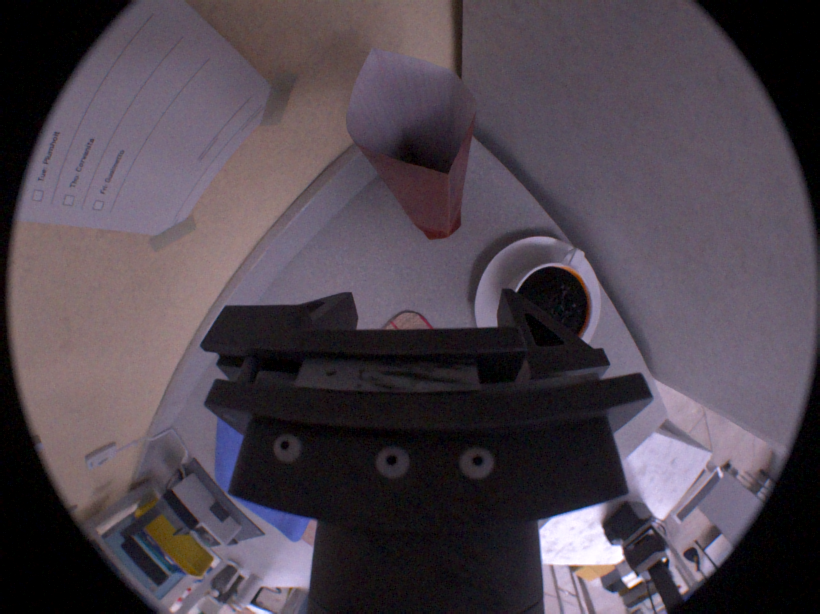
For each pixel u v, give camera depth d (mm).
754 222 64
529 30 116
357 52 151
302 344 59
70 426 124
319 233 342
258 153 178
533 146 245
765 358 81
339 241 339
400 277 332
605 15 65
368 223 333
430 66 109
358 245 336
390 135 191
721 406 158
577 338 86
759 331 85
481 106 260
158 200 127
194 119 106
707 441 1018
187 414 414
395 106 173
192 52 68
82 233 81
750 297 88
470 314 324
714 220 97
